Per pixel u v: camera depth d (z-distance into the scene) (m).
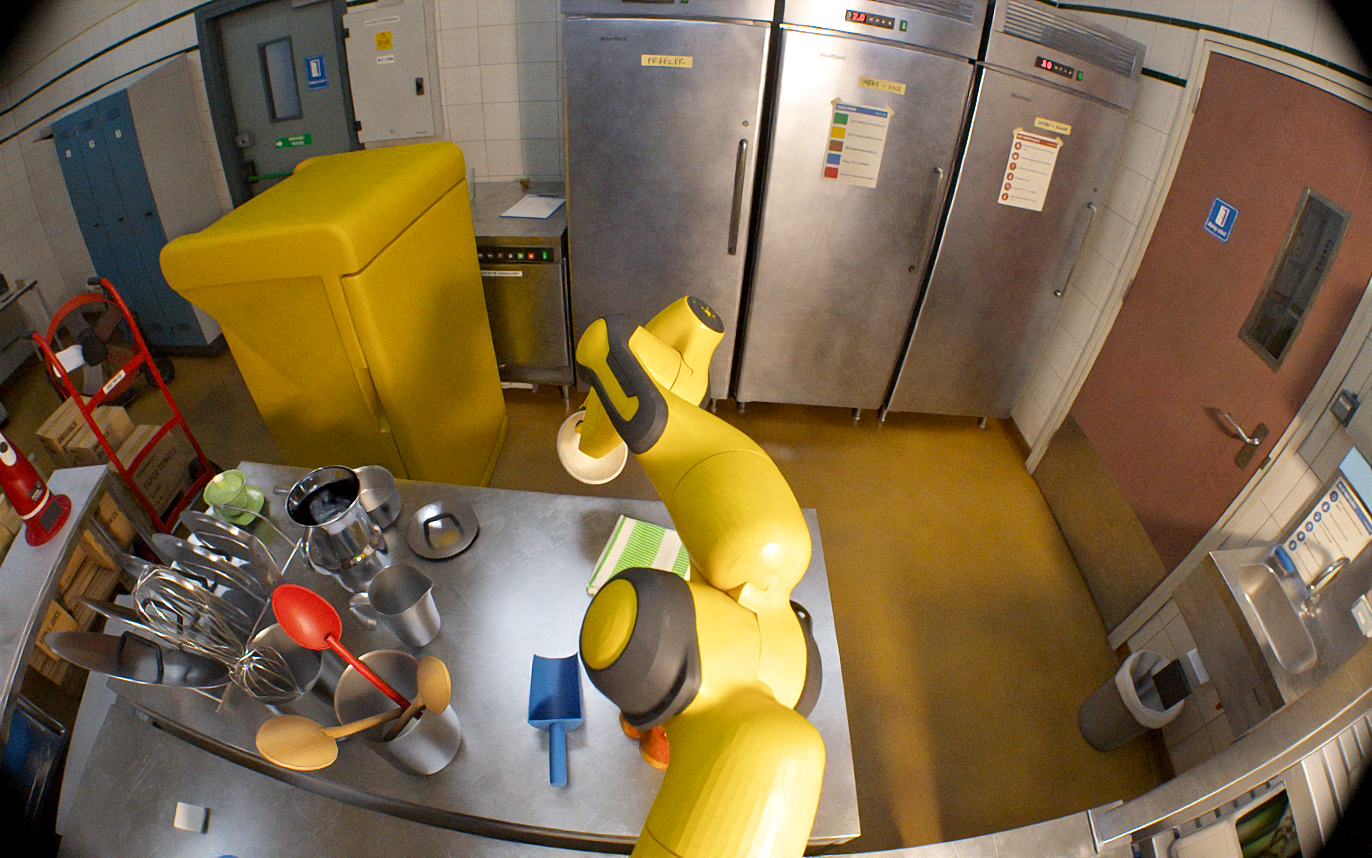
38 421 2.253
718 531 0.424
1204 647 0.972
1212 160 1.241
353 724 0.520
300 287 1.187
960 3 1.412
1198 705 1.191
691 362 0.706
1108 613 1.755
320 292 1.200
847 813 0.622
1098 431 1.955
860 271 2.098
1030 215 1.874
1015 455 2.552
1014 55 1.493
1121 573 1.720
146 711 0.629
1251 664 0.805
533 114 2.513
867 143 1.768
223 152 2.507
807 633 0.440
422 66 2.211
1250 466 1.160
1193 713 1.203
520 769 0.653
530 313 2.279
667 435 0.518
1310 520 0.896
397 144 2.587
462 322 1.869
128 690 0.600
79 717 0.952
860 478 2.387
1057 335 2.268
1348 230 0.742
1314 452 0.913
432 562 0.905
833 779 0.661
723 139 1.796
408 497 1.014
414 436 1.523
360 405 1.434
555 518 1.004
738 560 0.410
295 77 2.366
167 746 0.590
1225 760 0.403
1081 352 2.086
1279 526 1.019
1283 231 0.991
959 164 1.796
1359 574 0.693
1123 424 1.800
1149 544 1.590
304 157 2.690
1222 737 1.047
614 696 0.349
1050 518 2.225
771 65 1.761
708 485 0.457
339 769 0.608
